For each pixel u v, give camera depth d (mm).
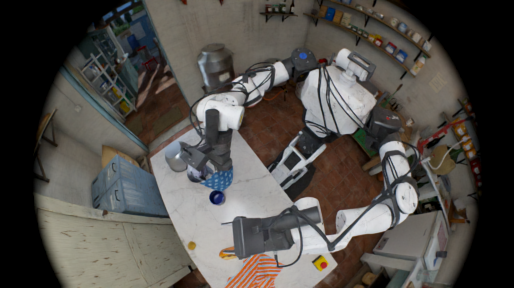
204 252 673
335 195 1502
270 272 641
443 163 521
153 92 2218
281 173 889
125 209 698
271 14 839
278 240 261
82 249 219
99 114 723
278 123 1840
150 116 1939
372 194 1501
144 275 494
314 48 1500
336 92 352
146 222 833
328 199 1486
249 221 225
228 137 372
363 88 350
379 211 222
